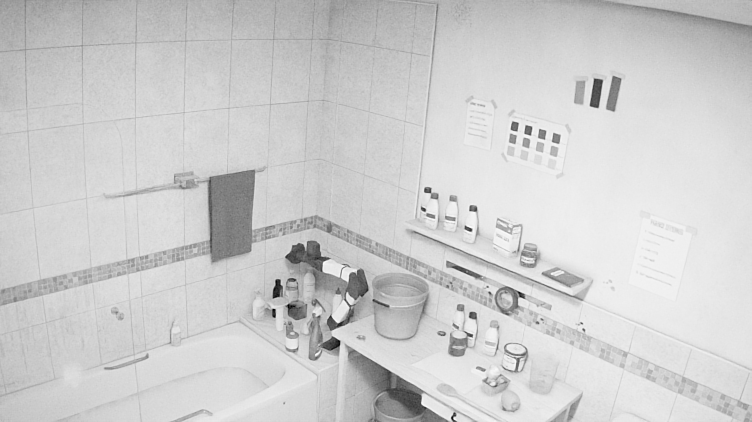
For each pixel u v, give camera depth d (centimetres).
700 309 234.0
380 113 332.4
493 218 296.3
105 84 267.3
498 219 281.5
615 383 264.6
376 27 323.5
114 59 266.8
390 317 301.5
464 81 293.6
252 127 331.8
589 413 276.0
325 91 358.4
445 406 270.5
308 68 346.6
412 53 310.7
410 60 312.1
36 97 246.1
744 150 212.2
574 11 249.0
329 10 344.6
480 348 305.6
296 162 360.4
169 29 281.5
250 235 341.6
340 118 353.8
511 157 283.4
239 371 349.6
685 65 221.9
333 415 336.9
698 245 230.8
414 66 311.1
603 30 242.0
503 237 280.3
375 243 352.2
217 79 308.2
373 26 324.7
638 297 252.2
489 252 284.2
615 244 255.7
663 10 223.3
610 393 267.0
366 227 354.9
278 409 304.9
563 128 262.9
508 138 282.6
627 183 247.5
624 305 257.2
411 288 319.7
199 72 299.8
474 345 307.9
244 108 324.7
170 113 295.2
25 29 234.0
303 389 311.6
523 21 266.2
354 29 334.4
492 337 296.5
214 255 328.0
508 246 278.4
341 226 370.6
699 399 238.1
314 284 384.4
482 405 261.5
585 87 252.5
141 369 314.7
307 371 321.2
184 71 294.1
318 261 334.8
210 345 340.8
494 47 278.9
